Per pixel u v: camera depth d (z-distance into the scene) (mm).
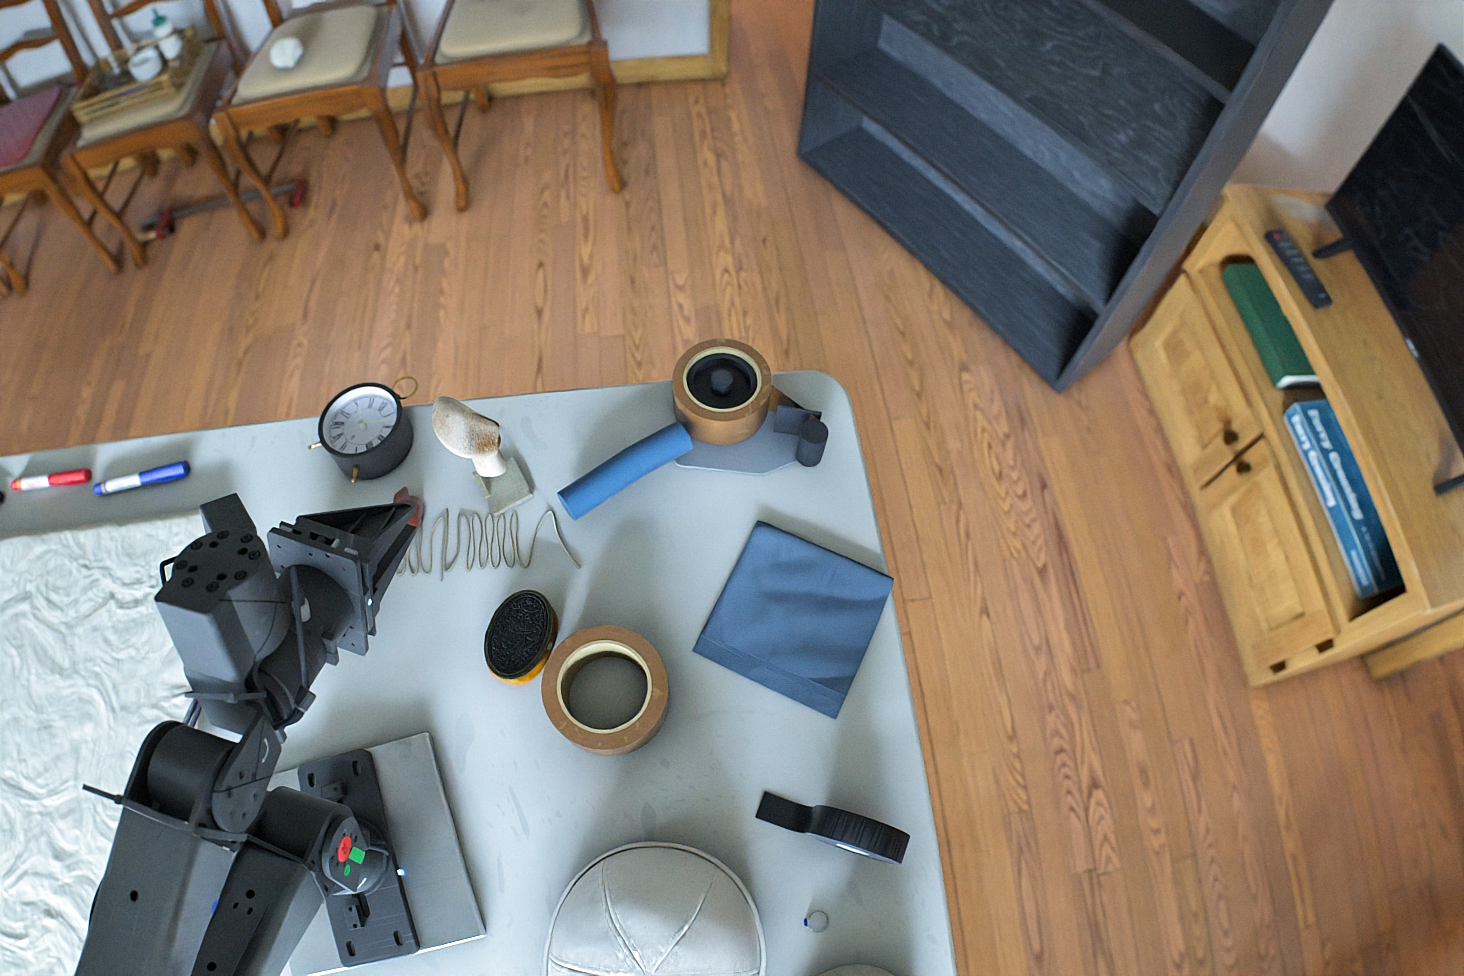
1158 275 1492
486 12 1667
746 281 1881
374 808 616
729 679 703
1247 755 1339
